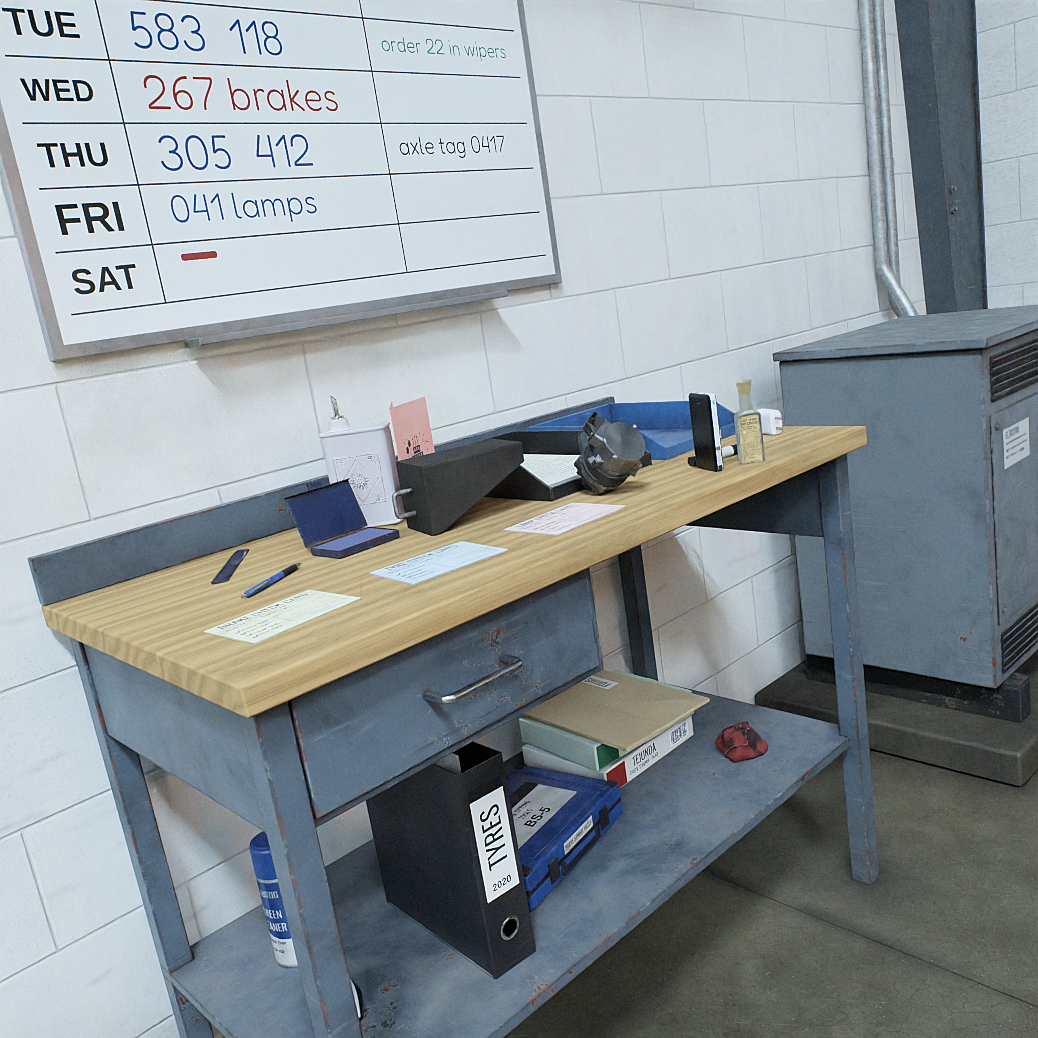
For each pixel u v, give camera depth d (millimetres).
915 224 3115
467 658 1157
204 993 1418
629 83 2149
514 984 1337
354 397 1714
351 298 1675
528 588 1178
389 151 1709
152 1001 1532
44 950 1414
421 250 1770
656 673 2241
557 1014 1708
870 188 2876
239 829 1616
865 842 1896
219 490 1553
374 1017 1316
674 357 2320
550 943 1409
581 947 1390
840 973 1700
